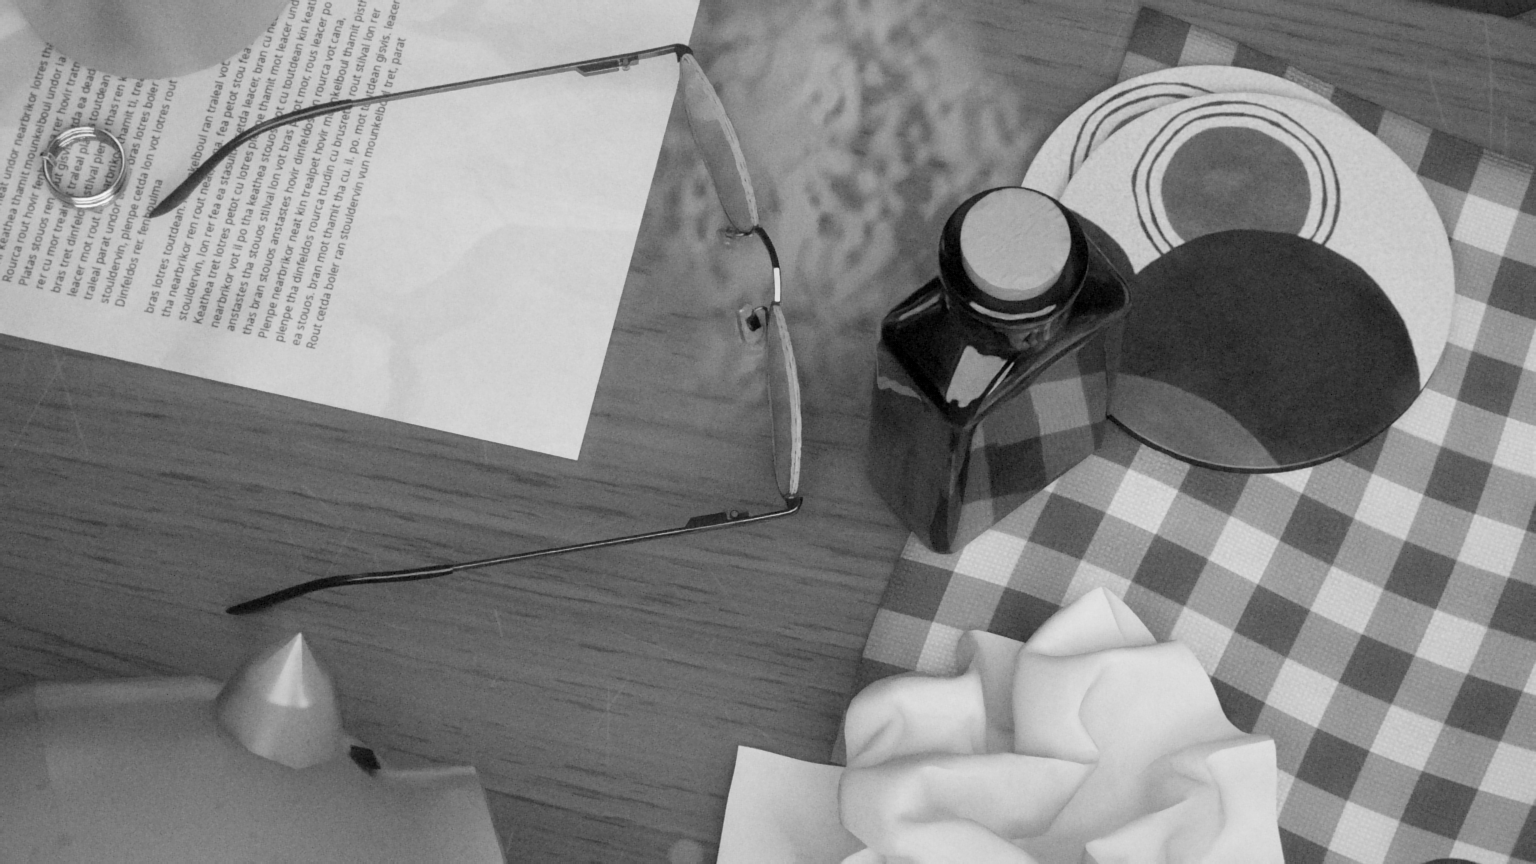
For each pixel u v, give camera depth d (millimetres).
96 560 1037
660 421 1050
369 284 1062
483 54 1083
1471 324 1060
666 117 1078
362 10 1087
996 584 1035
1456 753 1022
